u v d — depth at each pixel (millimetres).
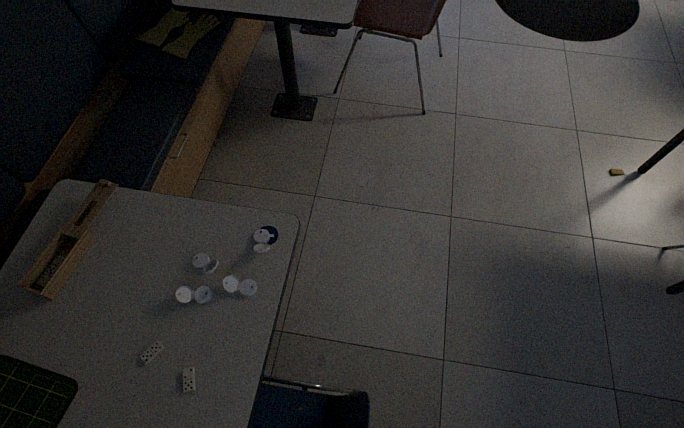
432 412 1479
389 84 2314
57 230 1023
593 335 1620
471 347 1595
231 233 1022
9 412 815
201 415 817
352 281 1729
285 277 966
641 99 2269
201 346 884
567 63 2414
